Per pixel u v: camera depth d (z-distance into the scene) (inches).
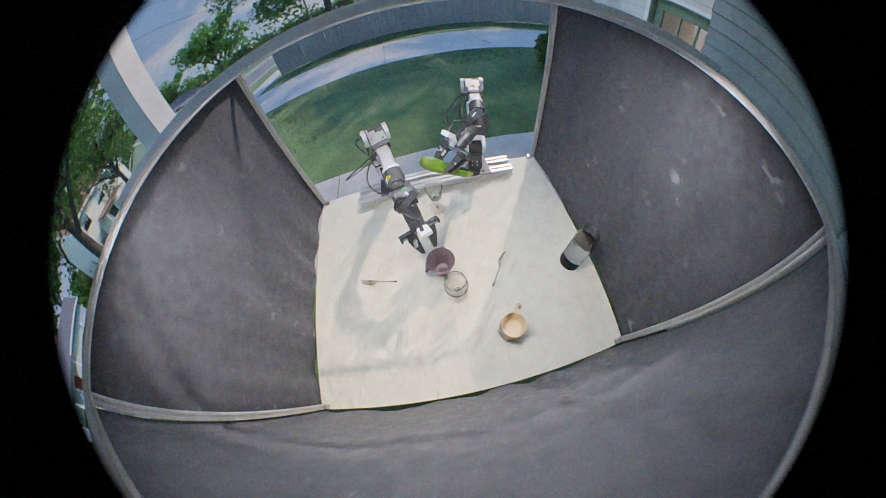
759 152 4.83
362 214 42.86
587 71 20.64
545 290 33.01
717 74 5.10
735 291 9.25
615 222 26.58
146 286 7.92
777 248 4.93
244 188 22.44
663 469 2.12
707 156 10.34
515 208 39.96
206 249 15.74
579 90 24.05
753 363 2.59
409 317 33.31
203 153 14.77
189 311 12.36
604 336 28.80
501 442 8.59
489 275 34.97
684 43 4.60
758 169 5.48
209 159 15.85
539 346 29.61
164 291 9.84
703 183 11.69
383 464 7.45
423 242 38.64
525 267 34.94
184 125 10.47
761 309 4.65
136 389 4.30
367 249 39.19
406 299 34.57
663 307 19.64
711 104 7.65
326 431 15.01
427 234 27.17
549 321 30.95
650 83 13.00
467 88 29.31
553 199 40.19
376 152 26.26
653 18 32.81
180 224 12.34
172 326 10.05
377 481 5.74
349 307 34.81
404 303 34.32
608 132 22.42
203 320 13.85
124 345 4.48
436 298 34.21
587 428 6.27
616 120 20.22
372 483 5.56
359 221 42.17
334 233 41.64
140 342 6.19
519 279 34.20
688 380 5.50
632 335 24.95
